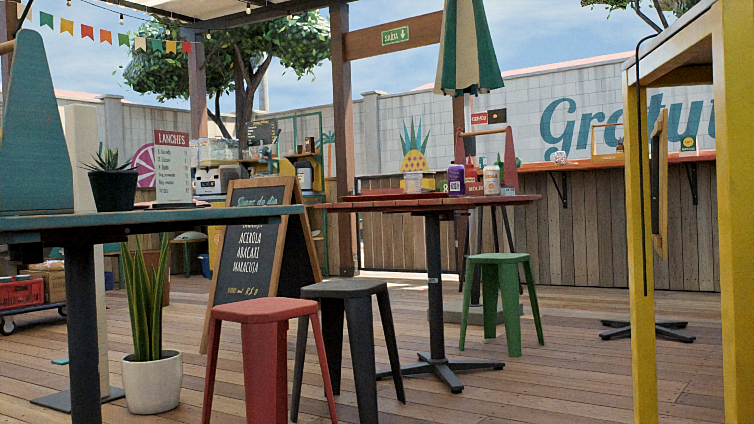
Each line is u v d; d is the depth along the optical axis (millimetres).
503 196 2474
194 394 2576
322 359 1871
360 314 2137
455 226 5760
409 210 2435
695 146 4457
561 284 5169
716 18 797
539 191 5250
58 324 4339
